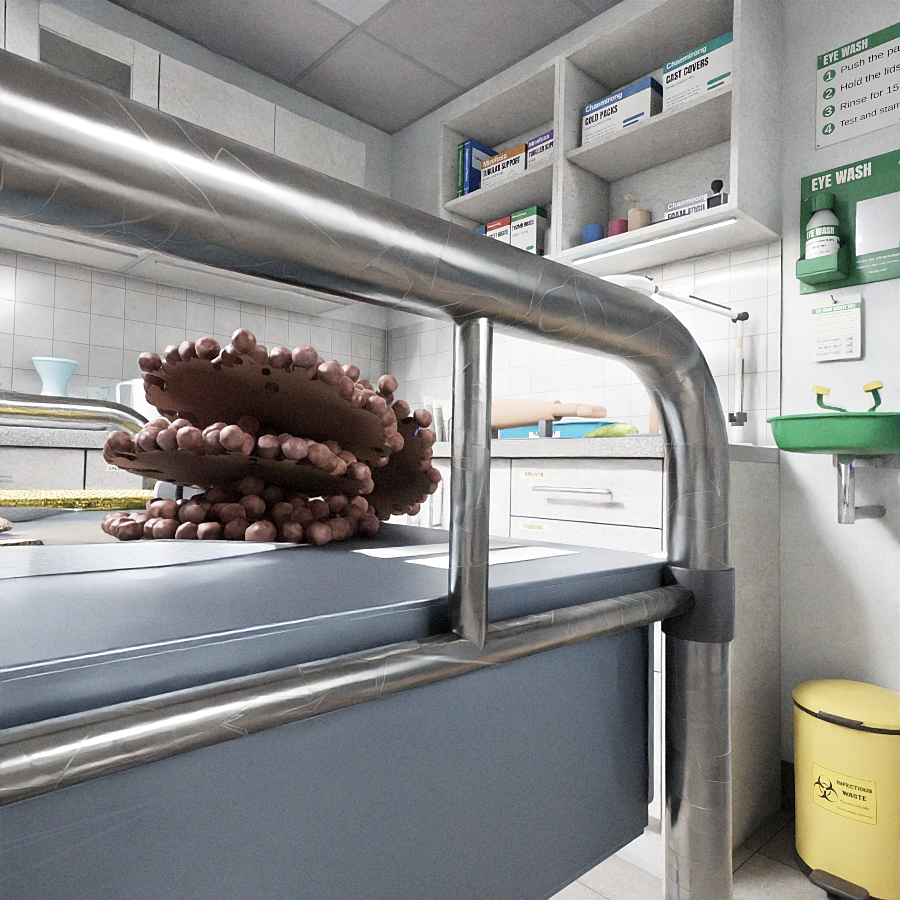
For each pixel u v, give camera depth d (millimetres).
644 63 1958
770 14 1684
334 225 137
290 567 229
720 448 260
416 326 2791
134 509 504
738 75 1562
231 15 2234
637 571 254
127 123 110
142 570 217
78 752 110
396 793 180
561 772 231
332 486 349
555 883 227
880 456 1478
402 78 2557
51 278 2049
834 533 1619
